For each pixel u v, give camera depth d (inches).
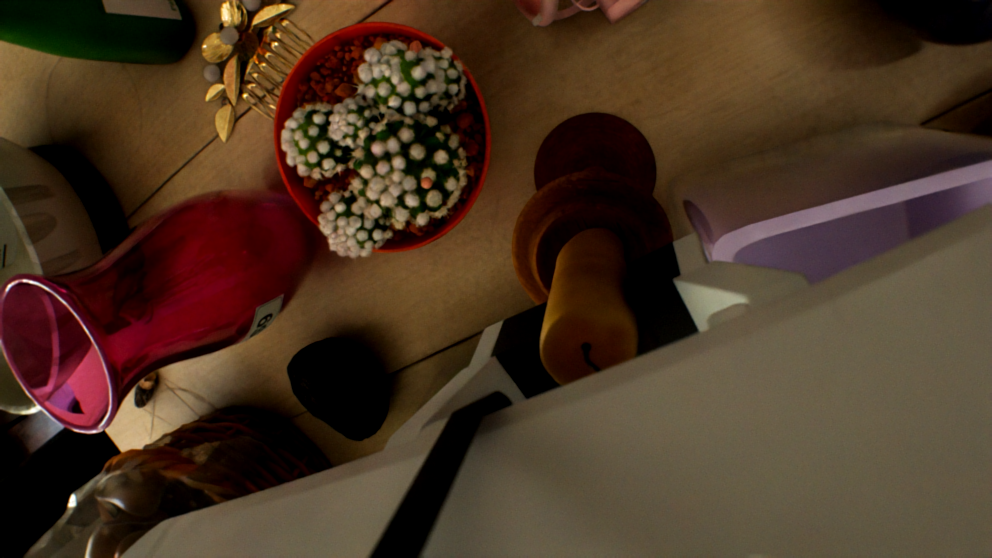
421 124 7.20
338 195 7.23
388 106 6.54
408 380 12.61
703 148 9.55
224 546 2.74
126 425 15.49
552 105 9.78
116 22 8.32
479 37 9.55
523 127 10.03
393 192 6.28
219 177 11.58
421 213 6.67
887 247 8.97
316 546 2.25
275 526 2.63
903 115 8.54
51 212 9.71
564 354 3.35
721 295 2.81
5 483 37.82
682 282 3.18
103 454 47.10
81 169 11.71
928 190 5.19
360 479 2.57
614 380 2.11
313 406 11.42
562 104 9.74
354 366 11.28
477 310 11.61
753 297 2.53
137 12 8.73
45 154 11.29
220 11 10.15
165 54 9.89
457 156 6.98
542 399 2.33
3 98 11.95
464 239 11.07
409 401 12.83
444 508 2.00
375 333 12.30
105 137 11.77
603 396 2.04
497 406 2.77
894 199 5.32
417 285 11.65
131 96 11.24
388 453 2.71
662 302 3.41
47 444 45.92
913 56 8.13
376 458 2.73
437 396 3.74
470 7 9.37
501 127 10.10
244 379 13.62
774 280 2.55
